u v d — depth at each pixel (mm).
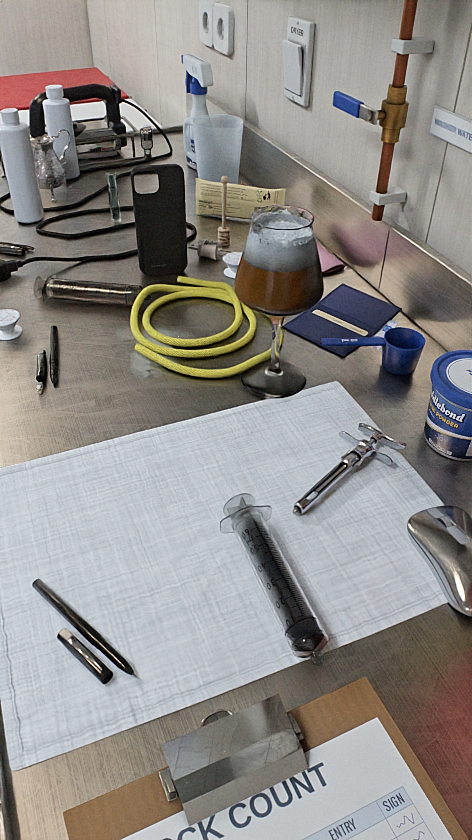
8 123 960
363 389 720
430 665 466
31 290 889
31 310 848
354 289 869
